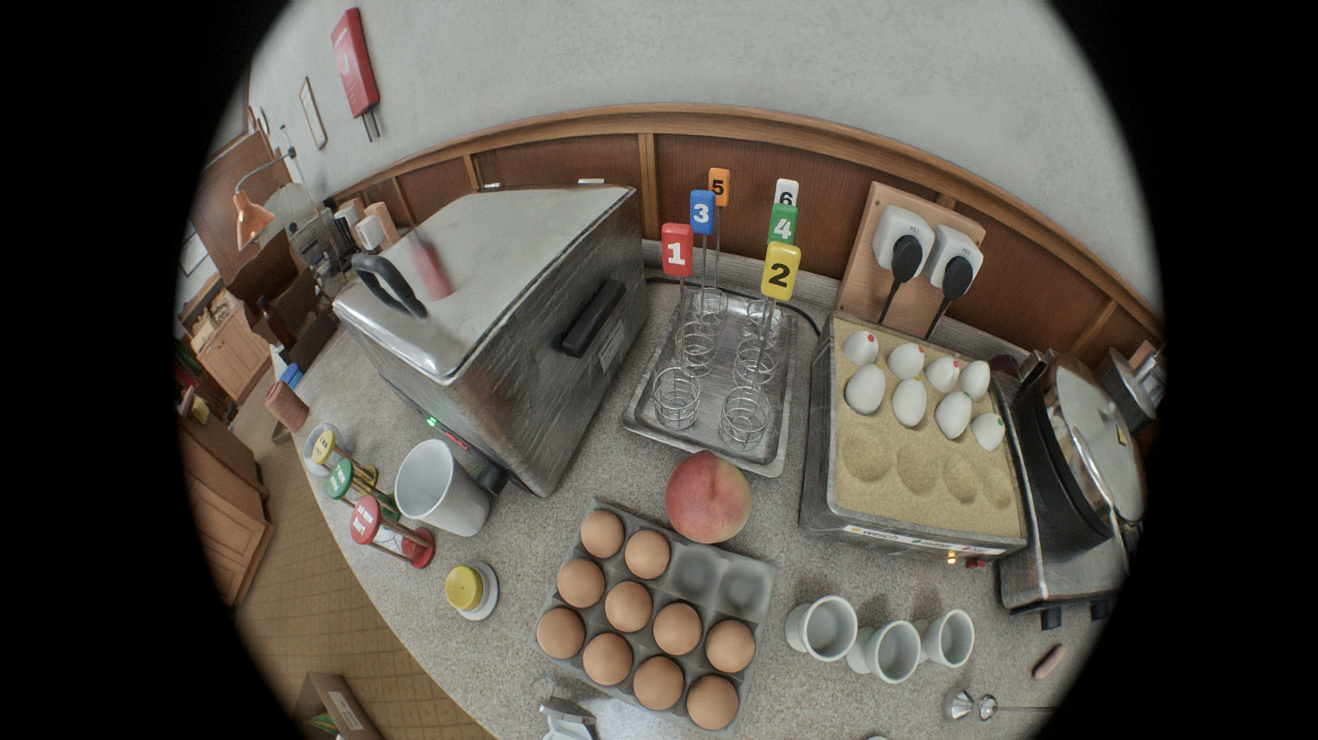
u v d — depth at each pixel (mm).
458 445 315
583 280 278
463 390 169
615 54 360
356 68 382
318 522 893
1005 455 215
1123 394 137
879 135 298
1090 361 265
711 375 407
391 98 489
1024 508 167
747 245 514
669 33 320
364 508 192
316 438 289
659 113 390
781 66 307
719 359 424
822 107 323
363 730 338
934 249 303
